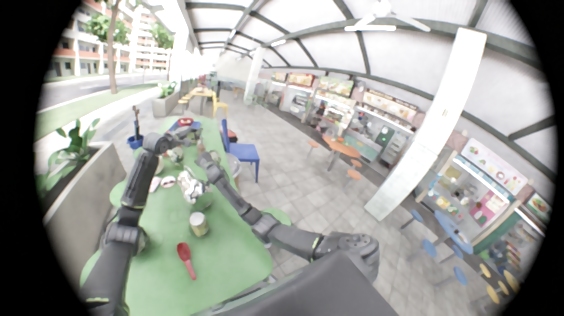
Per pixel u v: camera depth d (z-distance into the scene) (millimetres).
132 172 161
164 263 189
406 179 1400
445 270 774
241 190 1467
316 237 252
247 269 310
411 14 917
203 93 2738
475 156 1440
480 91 863
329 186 2240
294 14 2342
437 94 1000
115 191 345
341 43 3015
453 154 2011
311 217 1468
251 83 6020
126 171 755
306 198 1762
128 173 760
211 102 4847
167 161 543
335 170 2943
